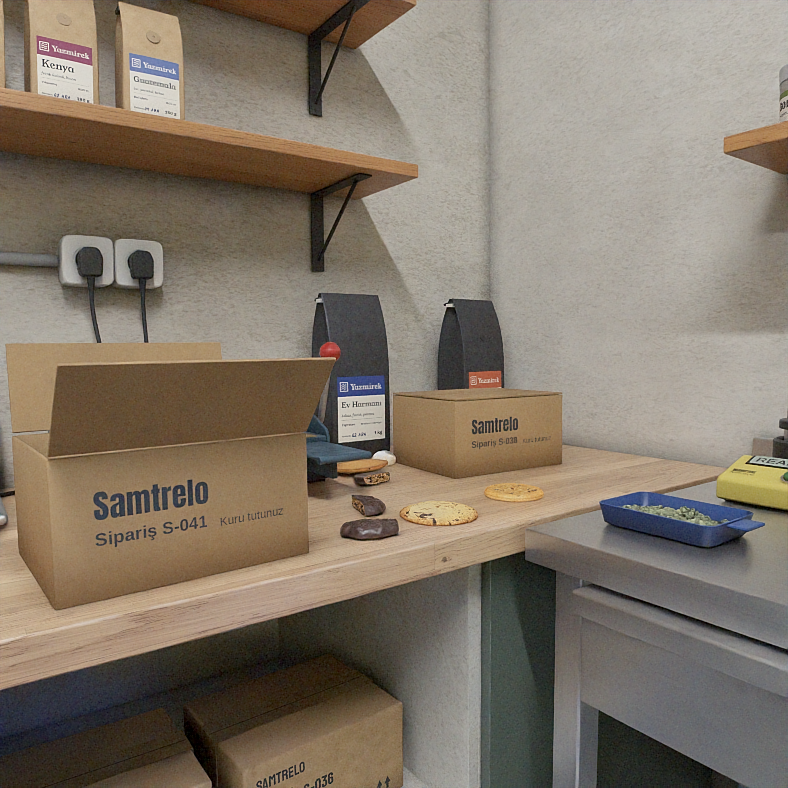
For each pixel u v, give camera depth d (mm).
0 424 1026
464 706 840
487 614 823
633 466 1169
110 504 562
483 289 1619
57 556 537
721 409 1161
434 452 1123
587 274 1387
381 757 883
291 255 1309
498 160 1585
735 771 588
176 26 1024
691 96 1173
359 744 858
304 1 1168
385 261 1443
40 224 1044
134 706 1128
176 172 1149
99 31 1078
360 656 1051
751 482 854
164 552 594
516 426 1140
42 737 1032
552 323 1473
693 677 619
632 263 1295
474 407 1089
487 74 1591
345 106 1363
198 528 613
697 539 686
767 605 547
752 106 1085
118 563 568
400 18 1432
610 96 1314
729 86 1114
